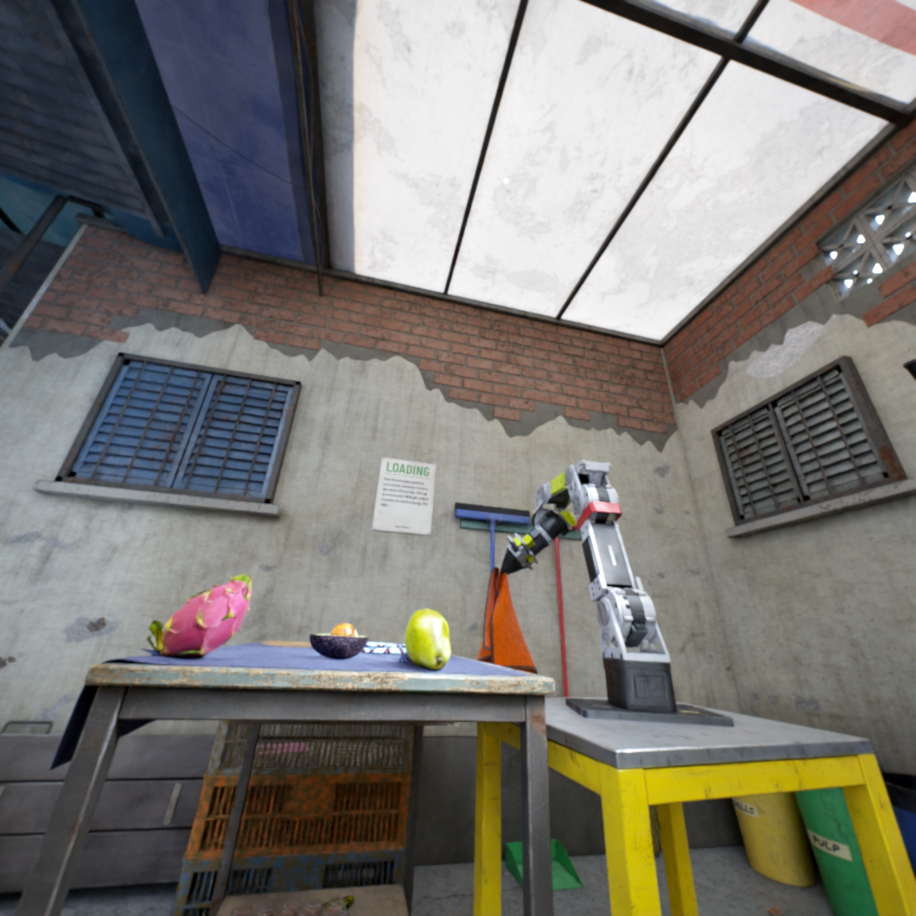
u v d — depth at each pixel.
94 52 1.510
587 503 0.804
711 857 1.713
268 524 1.913
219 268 2.439
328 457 2.117
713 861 1.682
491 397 2.517
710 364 2.599
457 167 2.028
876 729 1.549
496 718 0.464
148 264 2.331
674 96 1.718
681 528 2.456
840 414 1.816
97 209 2.299
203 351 2.195
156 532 1.790
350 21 1.567
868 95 1.660
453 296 2.759
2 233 2.317
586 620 2.084
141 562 1.731
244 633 1.714
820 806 1.418
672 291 2.646
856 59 1.573
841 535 1.752
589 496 0.801
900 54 1.549
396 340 2.527
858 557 1.681
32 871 0.336
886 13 1.433
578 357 2.841
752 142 1.845
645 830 0.379
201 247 2.215
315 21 1.579
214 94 1.844
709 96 1.727
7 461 1.767
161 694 0.403
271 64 1.732
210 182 2.212
